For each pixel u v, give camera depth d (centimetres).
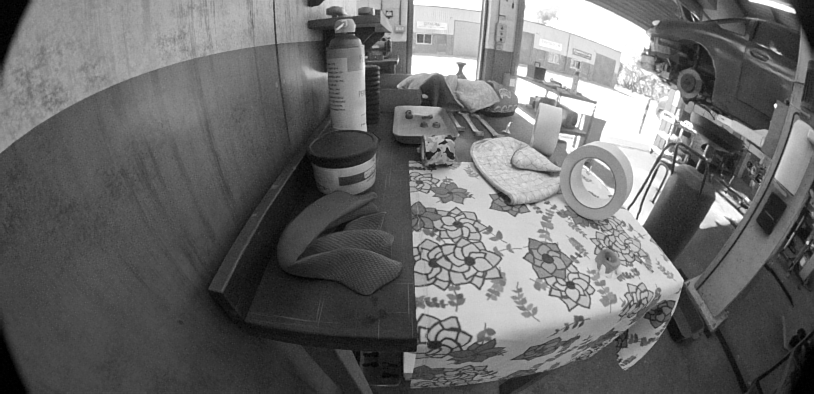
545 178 39.8
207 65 17.2
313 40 45.1
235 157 24.6
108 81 6.9
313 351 29.8
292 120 40.5
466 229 31.4
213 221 20.8
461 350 20.4
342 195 32.4
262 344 27.5
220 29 17.4
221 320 20.0
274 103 33.0
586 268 25.4
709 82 116.0
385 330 20.2
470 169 44.5
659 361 71.9
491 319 20.8
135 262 10.4
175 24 11.4
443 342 19.6
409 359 67.0
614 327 23.8
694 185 81.6
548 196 36.7
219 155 21.5
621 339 31.2
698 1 153.9
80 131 5.5
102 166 7.7
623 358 29.2
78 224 5.8
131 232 10.4
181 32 12.4
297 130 43.2
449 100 71.2
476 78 336.9
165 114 13.2
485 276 25.3
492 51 294.3
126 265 9.5
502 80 317.1
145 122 11.2
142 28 8.2
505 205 35.8
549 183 37.8
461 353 20.9
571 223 32.5
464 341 19.7
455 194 37.8
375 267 23.3
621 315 21.0
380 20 41.1
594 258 26.7
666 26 128.4
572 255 27.3
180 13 11.4
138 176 11.1
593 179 44.0
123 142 9.3
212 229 20.5
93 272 6.5
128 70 8.4
